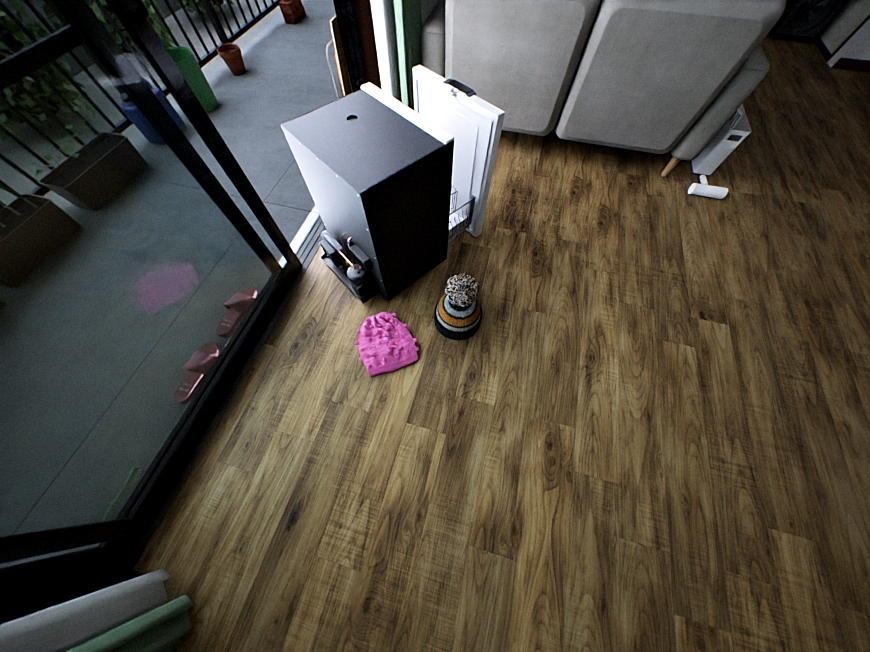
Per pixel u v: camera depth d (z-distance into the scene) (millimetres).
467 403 1113
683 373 1159
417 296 1327
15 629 554
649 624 834
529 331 1245
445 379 1155
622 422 1079
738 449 1035
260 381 1157
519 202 1588
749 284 1343
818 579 876
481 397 1123
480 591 869
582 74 1315
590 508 960
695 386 1136
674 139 1453
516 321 1267
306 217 1550
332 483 997
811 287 1333
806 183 1638
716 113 1330
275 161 1756
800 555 901
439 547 917
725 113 1322
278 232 1184
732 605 851
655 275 1369
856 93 2037
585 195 1608
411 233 1085
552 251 1436
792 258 1407
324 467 1019
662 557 902
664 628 830
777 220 1516
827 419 1078
